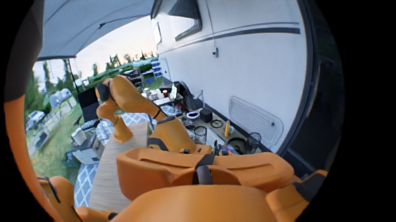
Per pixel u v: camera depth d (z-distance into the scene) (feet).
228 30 1.862
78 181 2.823
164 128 1.005
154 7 5.566
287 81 1.009
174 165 0.308
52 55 3.049
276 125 1.333
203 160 0.274
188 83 5.264
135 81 14.892
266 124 1.600
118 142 2.693
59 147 5.214
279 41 0.907
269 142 1.516
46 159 3.241
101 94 1.396
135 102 1.301
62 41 2.914
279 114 1.281
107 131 7.231
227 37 1.991
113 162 2.010
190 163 0.317
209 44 2.718
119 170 0.241
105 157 2.155
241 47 1.750
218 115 3.388
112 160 2.068
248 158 0.294
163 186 0.198
